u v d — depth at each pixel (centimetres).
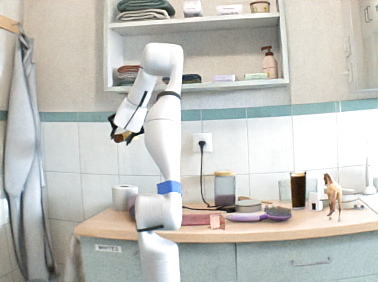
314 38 185.9
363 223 120.6
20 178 164.7
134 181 182.3
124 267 128.1
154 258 86.1
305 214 142.1
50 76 196.0
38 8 203.0
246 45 188.6
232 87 172.0
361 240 121.8
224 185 178.1
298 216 140.2
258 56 187.2
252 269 124.0
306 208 151.9
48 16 201.6
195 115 184.7
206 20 171.9
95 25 197.8
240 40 189.2
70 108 192.1
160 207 88.8
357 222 121.8
